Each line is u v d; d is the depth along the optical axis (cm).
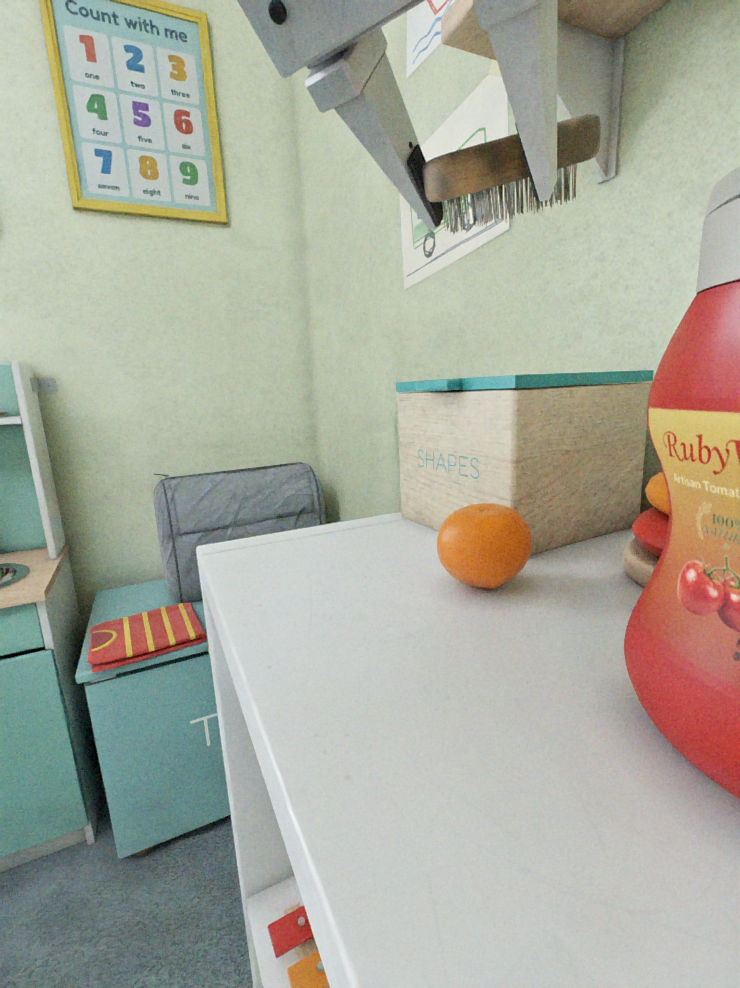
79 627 111.0
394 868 13.0
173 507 99.8
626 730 17.7
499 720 18.5
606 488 38.9
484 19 14.1
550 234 51.7
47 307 102.3
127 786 86.8
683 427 14.0
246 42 109.4
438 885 12.5
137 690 84.5
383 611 28.0
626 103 42.4
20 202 97.3
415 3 15.1
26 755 86.1
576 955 10.9
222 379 120.2
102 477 112.6
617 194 44.2
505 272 58.6
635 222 43.0
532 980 10.4
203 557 38.9
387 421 92.6
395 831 14.1
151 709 86.2
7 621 82.3
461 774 16.0
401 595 30.1
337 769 16.5
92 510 112.9
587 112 42.2
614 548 36.7
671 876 12.5
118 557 117.2
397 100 19.2
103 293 106.2
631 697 19.5
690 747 14.8
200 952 76.0
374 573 33.9
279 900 47.0
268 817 46.9
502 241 58.3
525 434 33.5
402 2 14.0
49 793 88.9
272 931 41.6
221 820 99.4
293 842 15.1
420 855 13.3
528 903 12.0
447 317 70.5
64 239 101.5
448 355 71.6
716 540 14.0
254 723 20.2
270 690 21.0
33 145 96.6
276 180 117.4
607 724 18.1
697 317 13.3
